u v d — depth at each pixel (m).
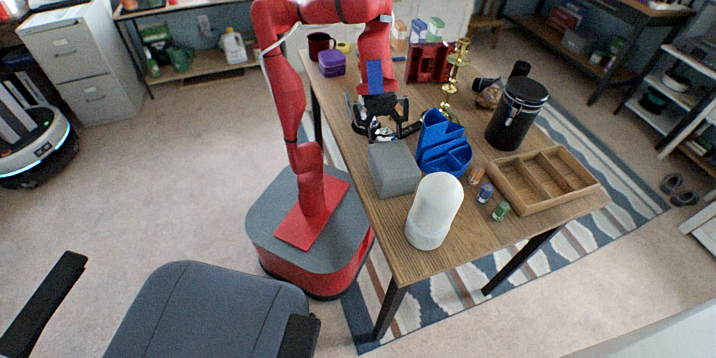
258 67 2.435
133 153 1.748
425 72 0.972
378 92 0.623
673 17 1.825
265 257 1.151
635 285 1.322
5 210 1.427
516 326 1.200
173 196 1.556
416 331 1.180
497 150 0.806
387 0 0.574
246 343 0.716
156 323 0.726
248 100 2.132
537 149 0.817
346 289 1.236
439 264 0.583
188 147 1.800
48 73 1.550
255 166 1.721
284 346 0.521
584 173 0.724
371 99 0.680
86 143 1.790
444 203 0.488
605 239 1.485
